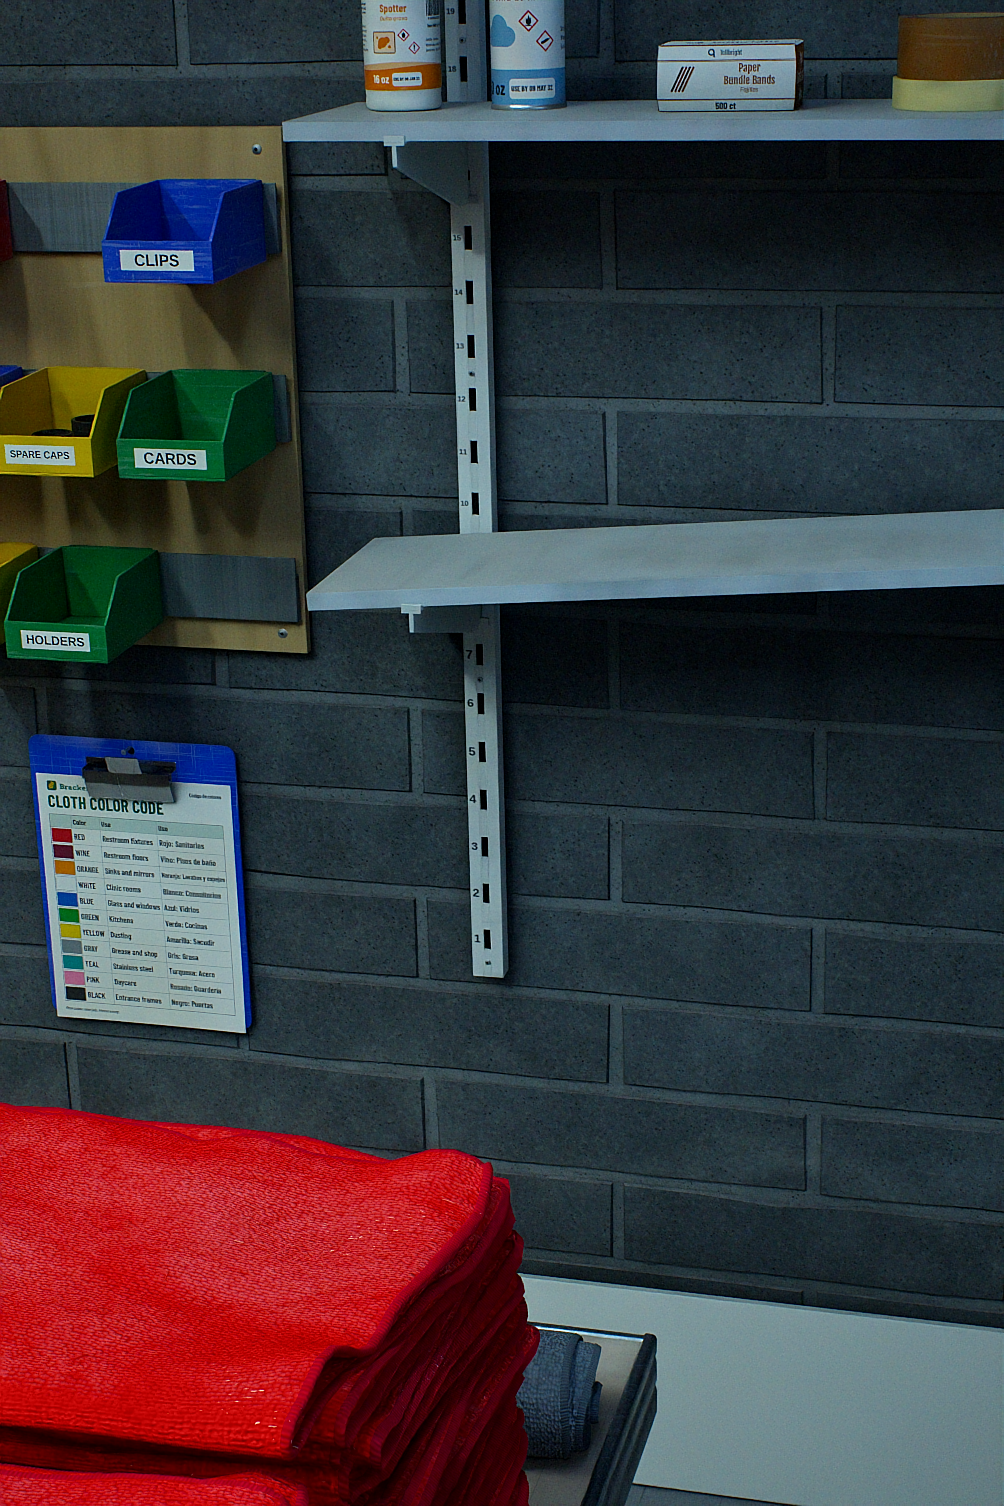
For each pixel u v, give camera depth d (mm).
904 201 2174
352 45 2256
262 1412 749
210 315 2359
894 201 2177
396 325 2332
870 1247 2511
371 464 2379
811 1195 2513
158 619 2451
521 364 2311
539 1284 2606
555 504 2349
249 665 2481
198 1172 916
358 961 2558
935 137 1925
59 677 2542
